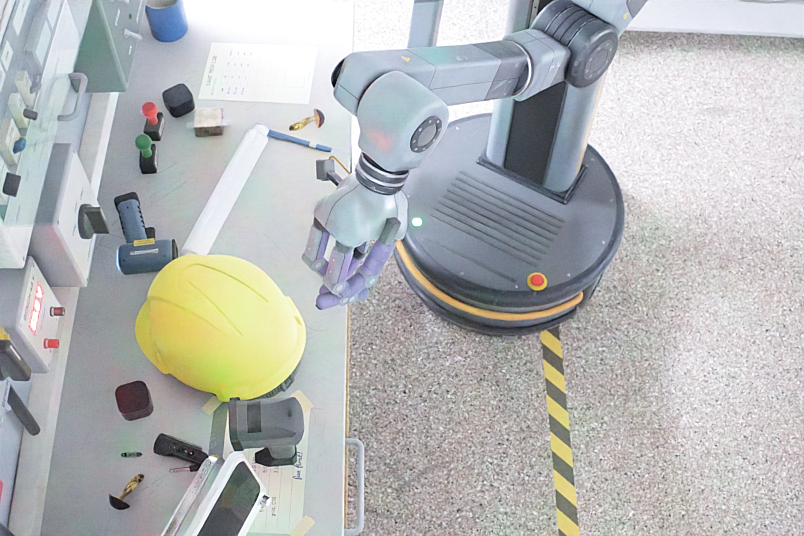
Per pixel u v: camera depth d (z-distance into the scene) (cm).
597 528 220.9
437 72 112.7
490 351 245.3
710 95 296.5
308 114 174.3
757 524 222.2
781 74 303.3
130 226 155.6
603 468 229.2
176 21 179.2
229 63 180.3
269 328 136.1
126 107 173.8
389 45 302.0
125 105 174.0
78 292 144.1
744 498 225.8
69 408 141.4
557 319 239.4
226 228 160.2
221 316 133.1
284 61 181.1
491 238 232.7
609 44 134.4
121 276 154.4
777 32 294.2
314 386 145.4
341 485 137.1
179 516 118.9
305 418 142.5
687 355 246.7
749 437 234.6
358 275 115.8
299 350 143.2
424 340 246.2
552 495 225.1
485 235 233.1
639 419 236.5
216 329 132.7
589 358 245.2
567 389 240.3
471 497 224.1
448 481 226.1
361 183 107.5
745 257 263.9
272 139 170.9
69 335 139.4
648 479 227.9
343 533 135.2
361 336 246.1
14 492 122.8
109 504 133.7
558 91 210.0
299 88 177.5
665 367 244.6
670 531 220.9
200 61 180.6
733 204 273.7
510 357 244.6
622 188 275.1
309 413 142.9
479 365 243.0
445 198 238.5
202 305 132.9
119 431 139.9
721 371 244.4
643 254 263.1
